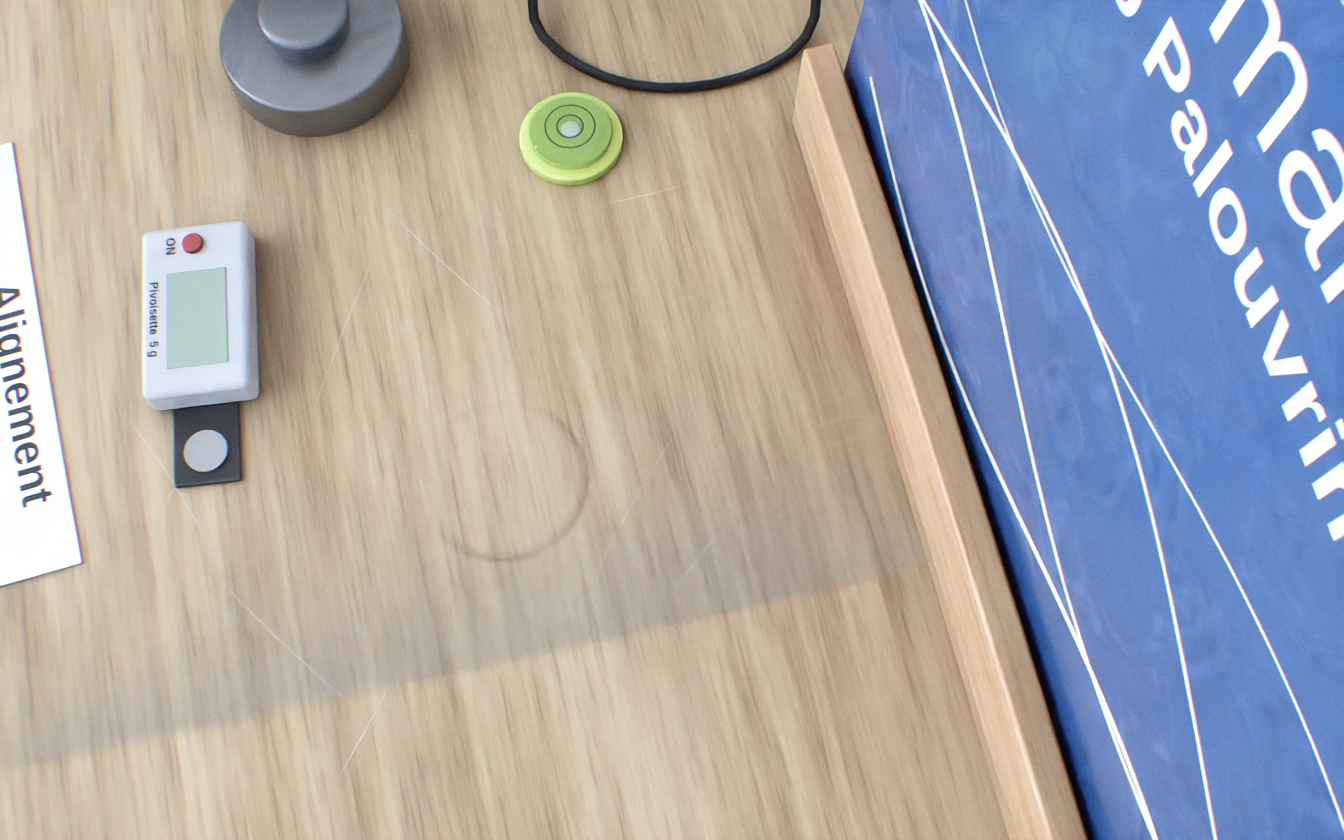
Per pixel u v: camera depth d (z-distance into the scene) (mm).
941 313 495
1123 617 396
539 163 574
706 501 532
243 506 529
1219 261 310
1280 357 294
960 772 500
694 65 595
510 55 596
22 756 497
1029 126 393
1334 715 298
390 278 561
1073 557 423
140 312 556
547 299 559
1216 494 331
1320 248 272
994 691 471
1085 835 444
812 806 495
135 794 494
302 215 571
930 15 448
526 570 522
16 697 504
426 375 548
